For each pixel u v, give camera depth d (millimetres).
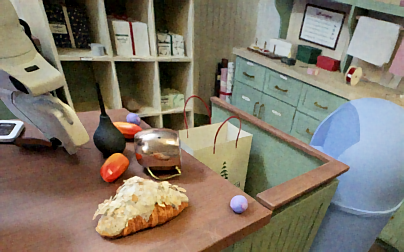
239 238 529
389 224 1875
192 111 2212
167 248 440
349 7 1985
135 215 424
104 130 570
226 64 2403
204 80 2499
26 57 434
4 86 444
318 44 2228
